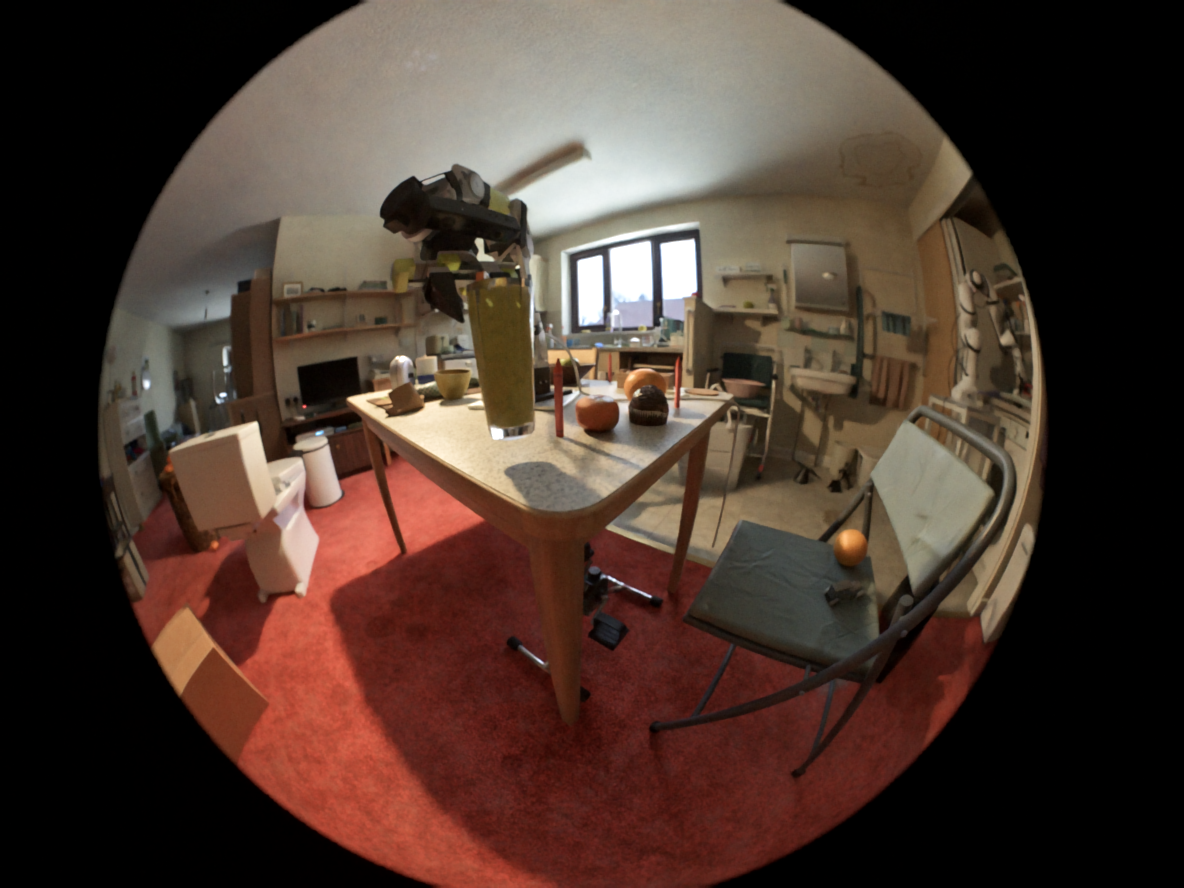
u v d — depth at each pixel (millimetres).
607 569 1073
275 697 253
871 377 1420
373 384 1952
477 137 1129
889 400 1305
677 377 522
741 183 1500
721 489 1660
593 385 883
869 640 195
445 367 2210
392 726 373
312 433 1570
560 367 344
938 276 602
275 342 1429
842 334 1468
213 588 450
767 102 570
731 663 584
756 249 1788
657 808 211
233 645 300
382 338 2220
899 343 1174
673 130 1066
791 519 1240
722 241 1951
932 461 184
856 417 1570
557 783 303
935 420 213
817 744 183
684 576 993
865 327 1364
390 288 2084
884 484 309
